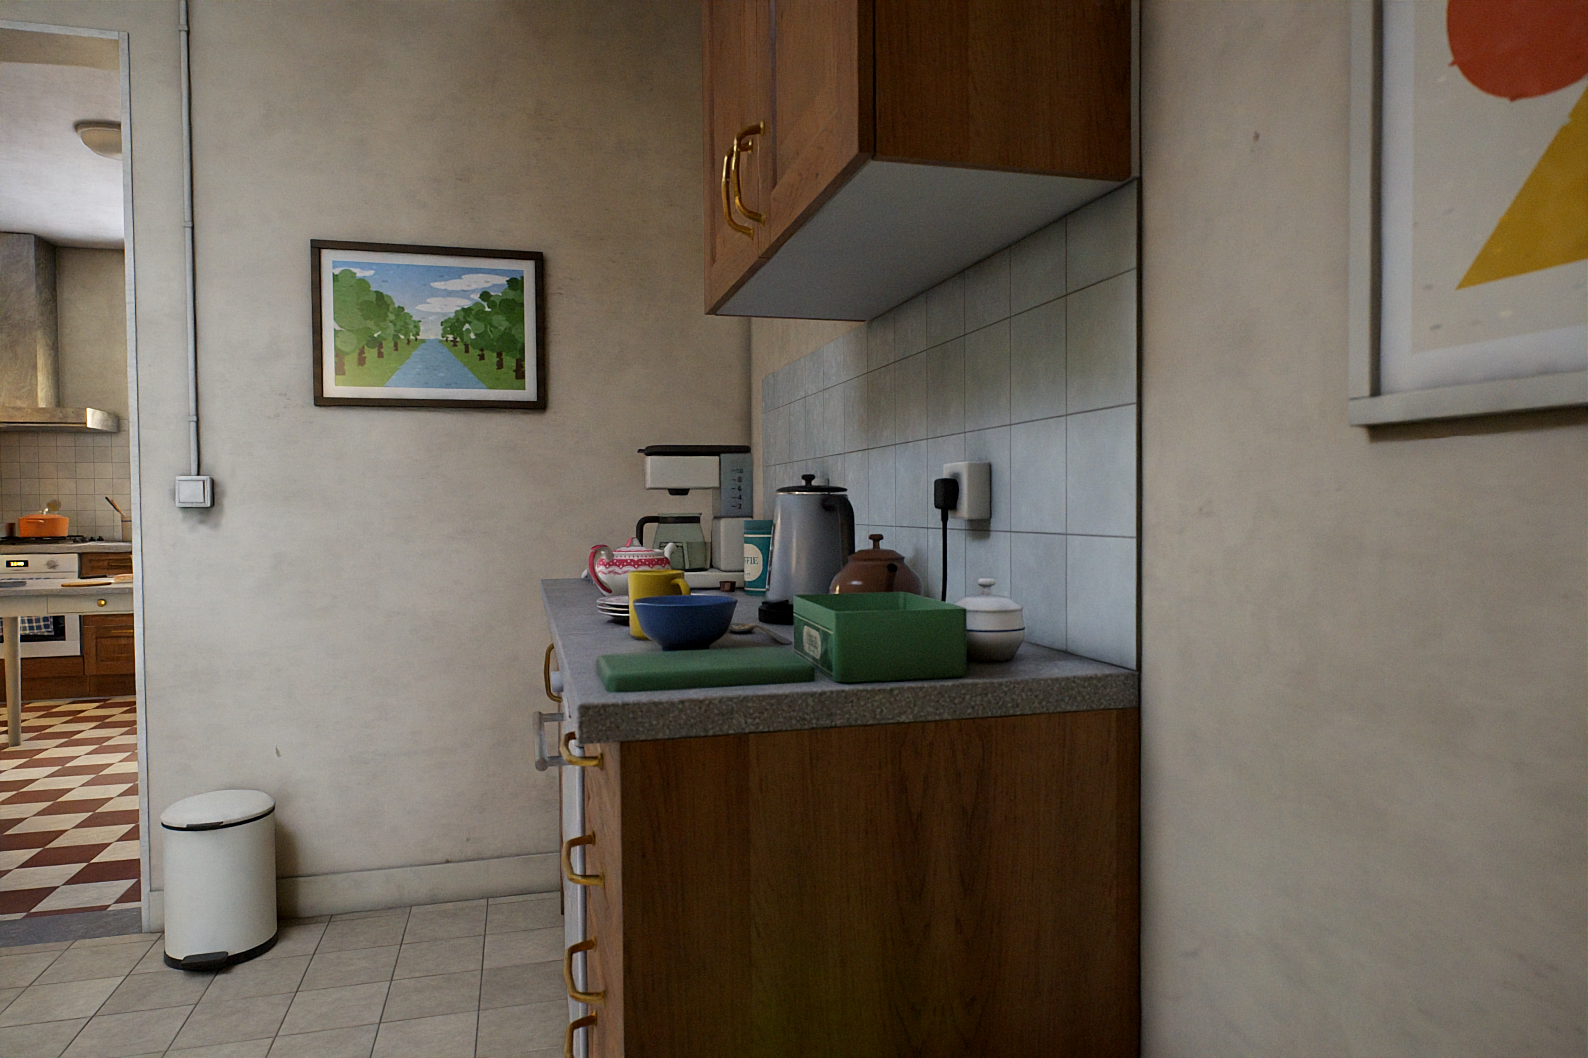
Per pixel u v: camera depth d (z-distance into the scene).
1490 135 0.711
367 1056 2.034
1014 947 1.104
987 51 1.071
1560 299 0.665
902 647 1.083
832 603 1.292
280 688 2.710
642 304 2.935
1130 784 1.137
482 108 2.807
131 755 4.563
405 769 2.797
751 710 1.021
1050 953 1.116
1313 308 0.884
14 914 2.767
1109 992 1.136
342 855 2.760
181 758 2.652
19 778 4.183
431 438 2.794
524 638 2.871
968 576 1.557
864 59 1.037
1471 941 0.745
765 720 1.025
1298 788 0.909
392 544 2.774
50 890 2.941
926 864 1.075
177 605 2.641
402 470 2.776
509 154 2.829
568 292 2.880
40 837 3.421
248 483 2.678
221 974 2.399
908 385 1.784
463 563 2.824
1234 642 0.988
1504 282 0.703
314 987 2.330
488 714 2.851
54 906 2.821
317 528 2.724
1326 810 0.878
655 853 0.999
